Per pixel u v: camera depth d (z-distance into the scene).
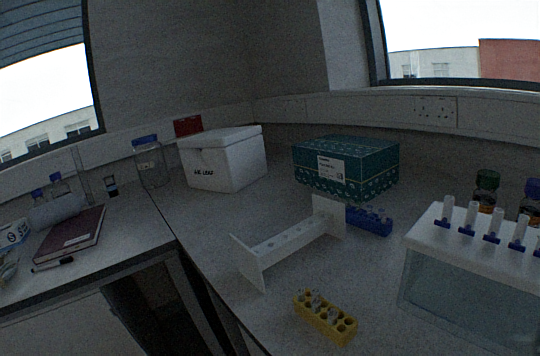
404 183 0.625
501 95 0.413
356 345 0.235
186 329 1.233
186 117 1.206
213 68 1.234
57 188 0.880
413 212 0.480
